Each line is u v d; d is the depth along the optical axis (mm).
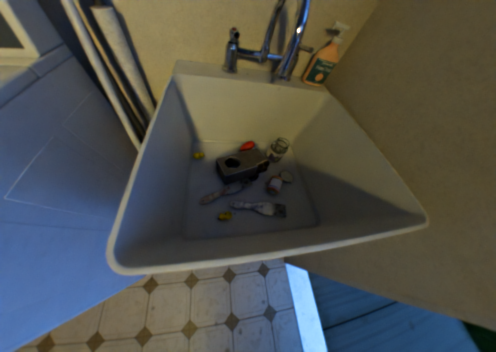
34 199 248
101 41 379
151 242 237
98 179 414
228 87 439
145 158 233
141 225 212
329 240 212
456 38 221
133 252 181
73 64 322
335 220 452
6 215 206
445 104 246
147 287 704
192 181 530
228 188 523
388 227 264
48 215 273
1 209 200
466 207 219
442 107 250
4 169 205
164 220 301
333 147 474
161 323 635
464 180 223
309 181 582
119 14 333
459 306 212
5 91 202
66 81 308
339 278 482
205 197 490
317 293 807
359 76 420
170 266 151
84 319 589
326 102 504
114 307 636
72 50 386
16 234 216
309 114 569
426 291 261
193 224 447
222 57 456
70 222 322
